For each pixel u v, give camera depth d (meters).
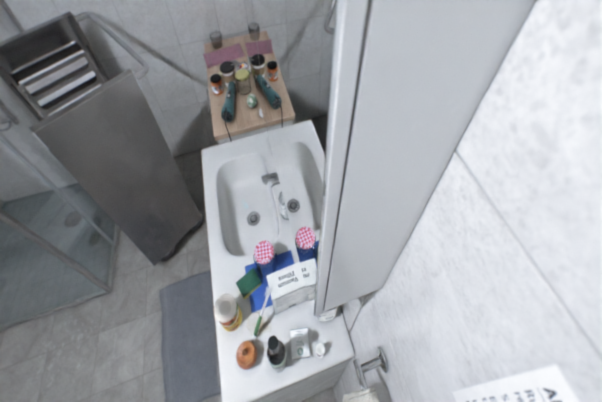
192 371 1.633
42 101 1.440
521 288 0.244
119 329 1.760
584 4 0.166
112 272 1.925
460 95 0.231
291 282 0.869
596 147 0.174
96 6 1.596
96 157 1.210
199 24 1.821
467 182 0.282
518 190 0.229
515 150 0.225
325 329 0.930
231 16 1.851
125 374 1.636
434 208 0.344
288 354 0.893
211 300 1.836
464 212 0.294
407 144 0.253
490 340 0.293
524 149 0.217
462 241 0.306
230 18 1.857
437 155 0.283
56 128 1.051
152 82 1.974
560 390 0.227
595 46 0.165
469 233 0.293
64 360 1.679
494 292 0.275
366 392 0.583
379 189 0.292
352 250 0.378
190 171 2.383
